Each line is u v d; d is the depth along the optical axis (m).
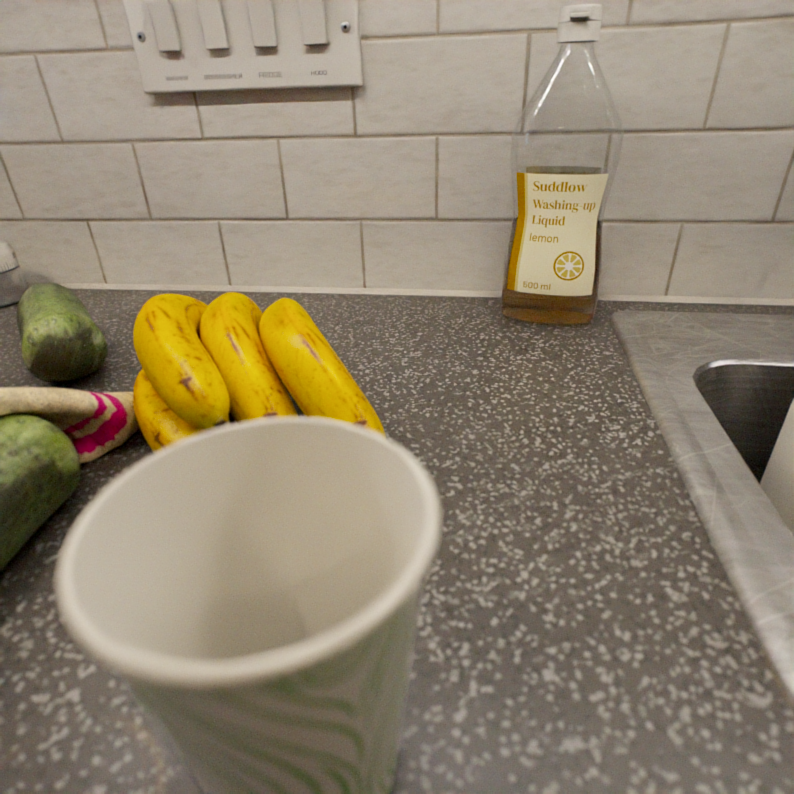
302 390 0.309
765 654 0.208
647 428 0.344
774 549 0.251
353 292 0.578
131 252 0.597
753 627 0.218
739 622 0.221
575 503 0.286
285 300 0.354
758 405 0.431
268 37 0.460
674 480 0.299
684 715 0.190
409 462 0.135
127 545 0.134
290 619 0.184
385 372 0.420
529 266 0.469
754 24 0.419
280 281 0.588
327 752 0.117
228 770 0.115
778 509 0.373
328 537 0.169
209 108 0.509
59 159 0.556
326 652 0.092
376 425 0.308
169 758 0.183
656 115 0.459
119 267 0.608
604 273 0.532
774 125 0.450
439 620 0.226
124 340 0.490
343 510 0.163
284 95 0.494
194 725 0.104
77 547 0.115
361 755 0.128
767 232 0.491
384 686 0.119
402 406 0.376
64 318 0.398
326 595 0.180
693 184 0.481
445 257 0.548
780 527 0.263
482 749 0.182
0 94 0.532
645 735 0.185
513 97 0.468
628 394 0.381
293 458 0.159
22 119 0.541
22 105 0.534
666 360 0.419
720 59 0.433
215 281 0.599
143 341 0.311
